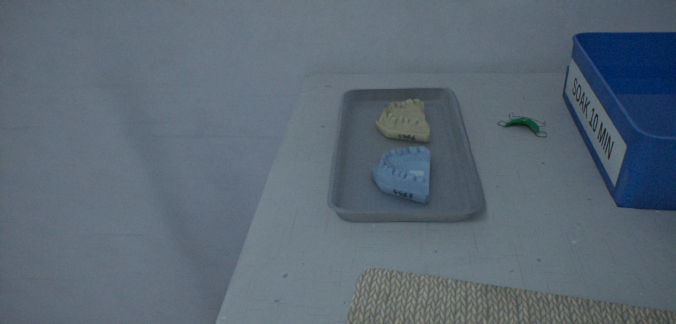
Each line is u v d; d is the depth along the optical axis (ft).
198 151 2.846
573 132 1.836
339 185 1.621
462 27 2.225
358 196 1.583
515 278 1.282
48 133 2.873
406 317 1.187
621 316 1.157
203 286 3.680
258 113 2.635
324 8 2.233
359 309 1.213
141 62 2.507
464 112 2.001
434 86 2.205
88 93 2.663
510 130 1.871
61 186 3.146
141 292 3.811
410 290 1.253
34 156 3.002
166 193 3.091
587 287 1.246
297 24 2.294
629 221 1.433
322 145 1.855
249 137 2.744
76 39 2.460
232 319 1.223
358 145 1.830
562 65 2.293
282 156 1.809
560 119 1.917
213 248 3.387
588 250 1.349
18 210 3.338
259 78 2.498
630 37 1.875
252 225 1.514
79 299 3.961
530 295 1.220
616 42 1.893
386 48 2.326
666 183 1.384
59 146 2.929
